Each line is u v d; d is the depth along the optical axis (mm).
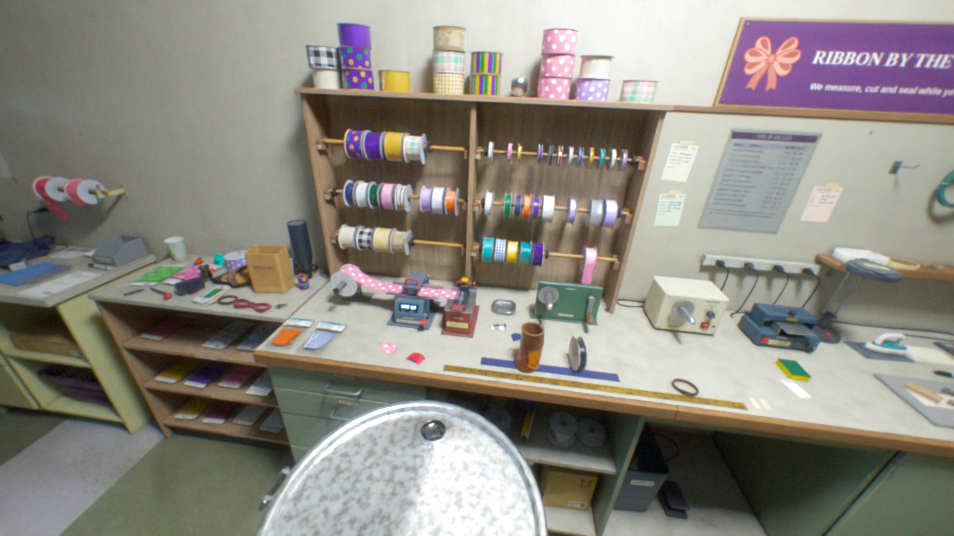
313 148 1321
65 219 1679
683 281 1377
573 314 1375
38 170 1712
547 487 1441
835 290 1420
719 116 1210
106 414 1810
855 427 980
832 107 1155
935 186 1214
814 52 1100
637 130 1266
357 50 1159
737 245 1394
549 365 1157
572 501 1466
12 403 1819
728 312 1506
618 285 1395
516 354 1200
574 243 1486
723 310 1284
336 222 1543
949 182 1168
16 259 1616
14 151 1683
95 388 1766
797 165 1242
